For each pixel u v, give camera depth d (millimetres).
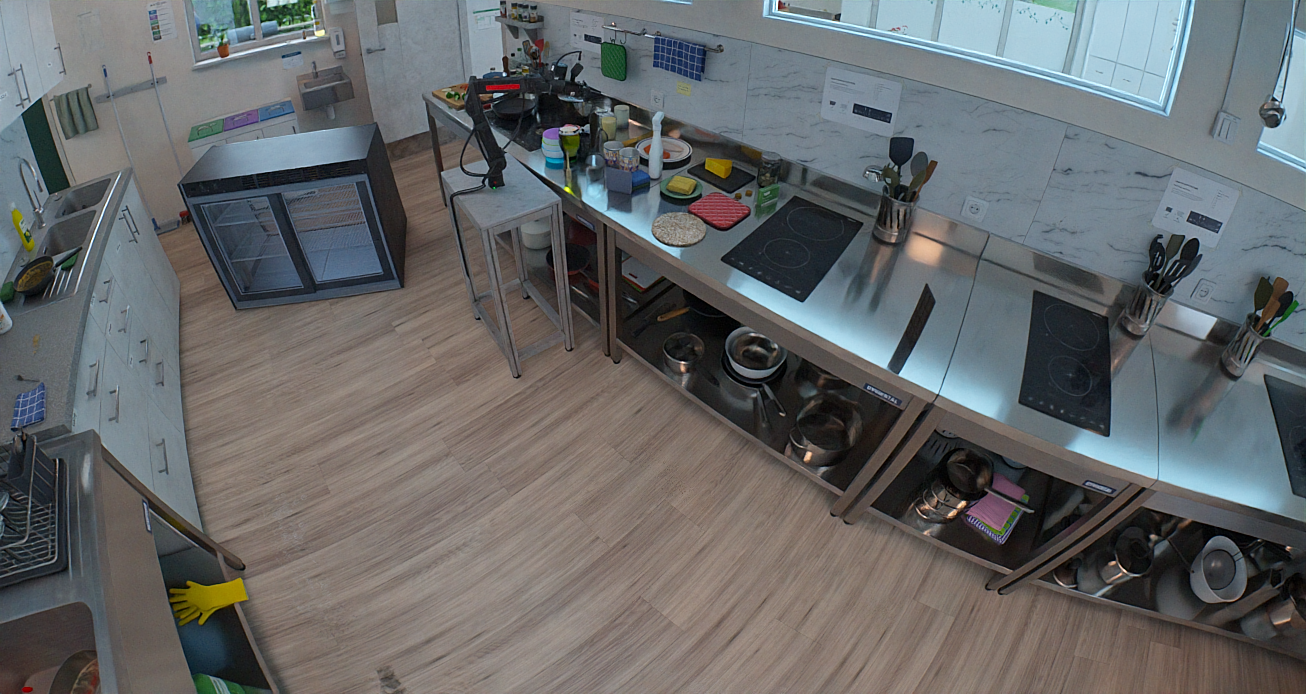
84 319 698
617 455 1484
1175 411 517
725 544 1132
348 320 2000
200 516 807
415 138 3761
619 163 1916
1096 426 609
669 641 809
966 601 723
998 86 1188
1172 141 788
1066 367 804
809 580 966
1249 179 569
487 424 1573
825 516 1188
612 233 1632
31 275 678
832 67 1589
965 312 1091
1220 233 652
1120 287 926
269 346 1724
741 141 1976
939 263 1297
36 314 573
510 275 2468
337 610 718
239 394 1415
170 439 907
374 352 1839
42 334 532
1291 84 1071
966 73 1256
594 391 1773
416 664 624
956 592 771
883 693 503
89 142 1854
